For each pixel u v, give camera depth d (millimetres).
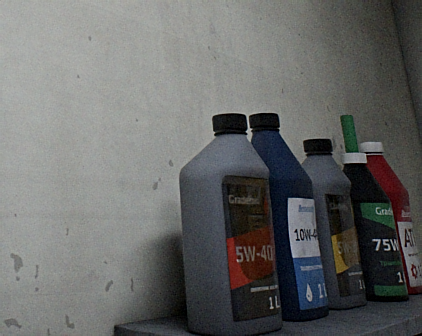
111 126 680
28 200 565
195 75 838
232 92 901
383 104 1405
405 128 1480
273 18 1079
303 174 704
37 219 567
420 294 891
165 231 701
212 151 624
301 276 648
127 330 587
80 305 578
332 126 1147
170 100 778
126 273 635
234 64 928
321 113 1125
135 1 779
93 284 597
